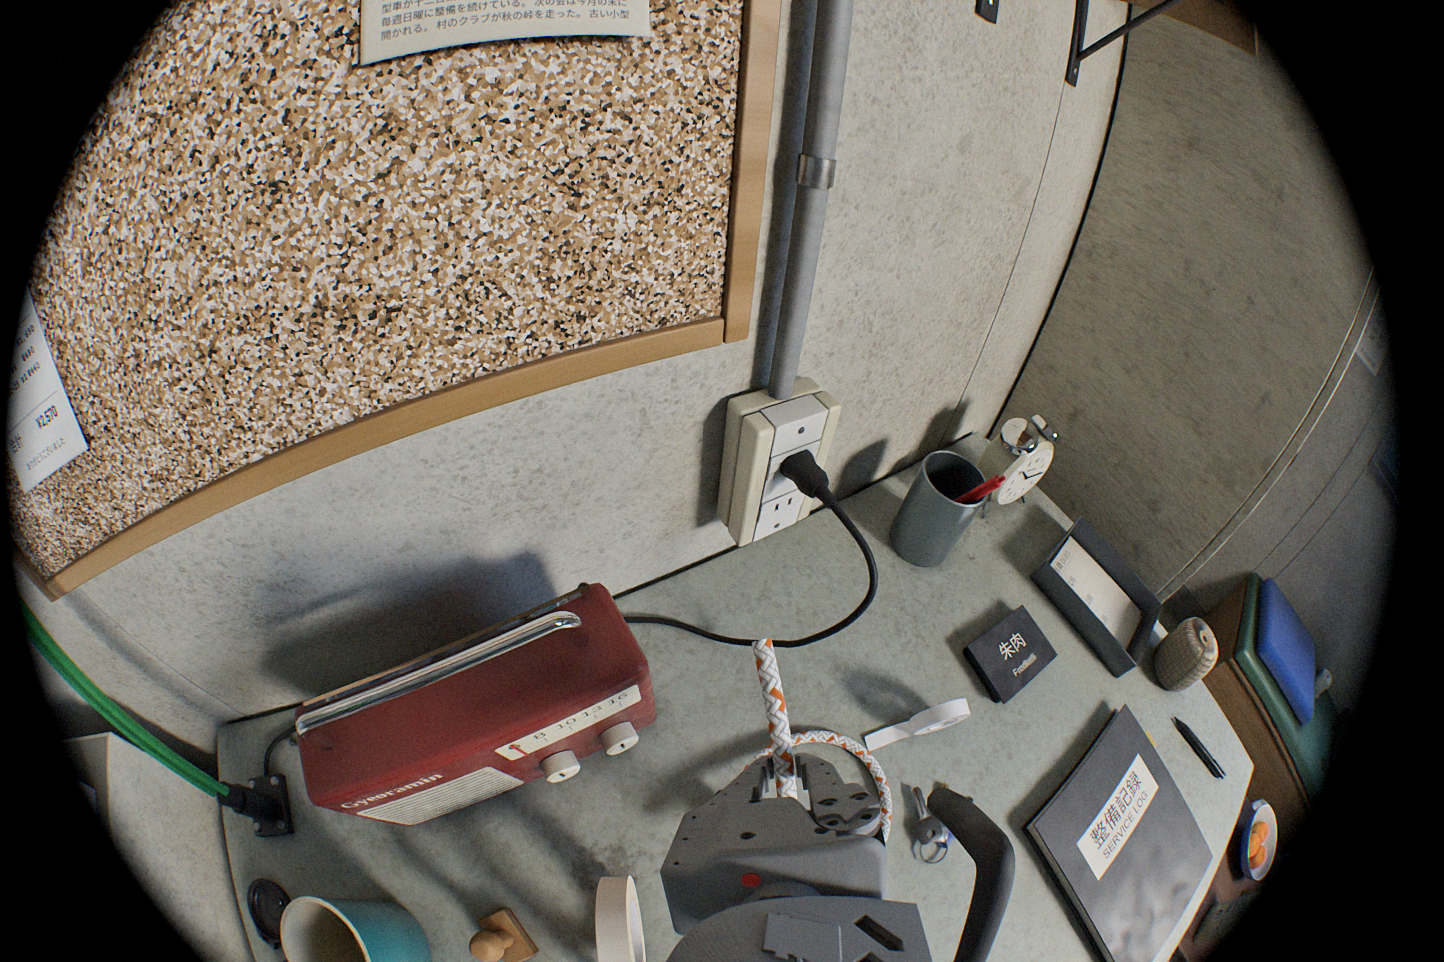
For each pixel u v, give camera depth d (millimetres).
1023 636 366
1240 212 198
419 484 237
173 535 146
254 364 133
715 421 329
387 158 121
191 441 126
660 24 132
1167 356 356
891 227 283
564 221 177
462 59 110
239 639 214
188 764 129
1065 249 431
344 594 252
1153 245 325
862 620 401
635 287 216
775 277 269
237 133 75
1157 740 269
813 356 334
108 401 82
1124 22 200
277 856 174
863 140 225
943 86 215
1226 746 228
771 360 316
